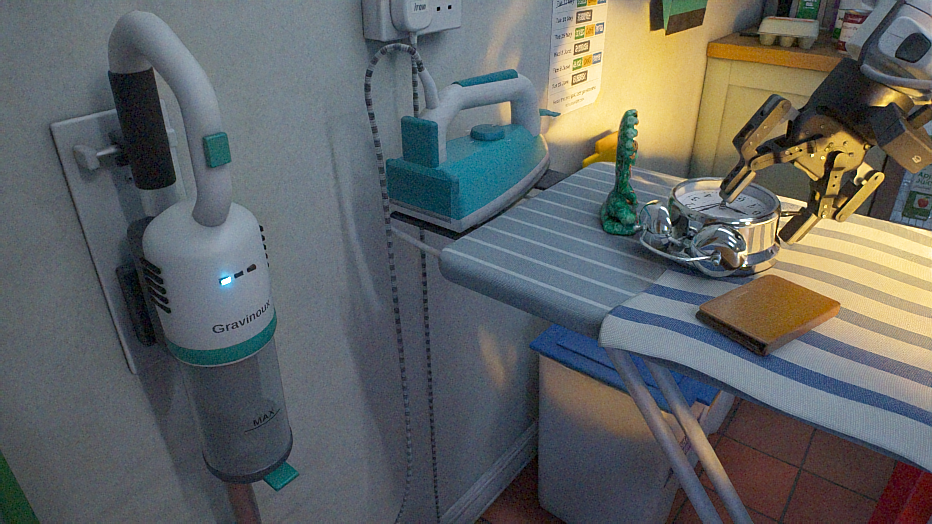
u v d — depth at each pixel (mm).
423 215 682
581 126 1231
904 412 398
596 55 1190
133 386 609
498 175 703
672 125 1668
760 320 478
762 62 1634
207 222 452
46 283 513
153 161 481
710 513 712
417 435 1080
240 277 473
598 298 538
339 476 932
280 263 717
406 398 810
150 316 557
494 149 713
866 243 629
